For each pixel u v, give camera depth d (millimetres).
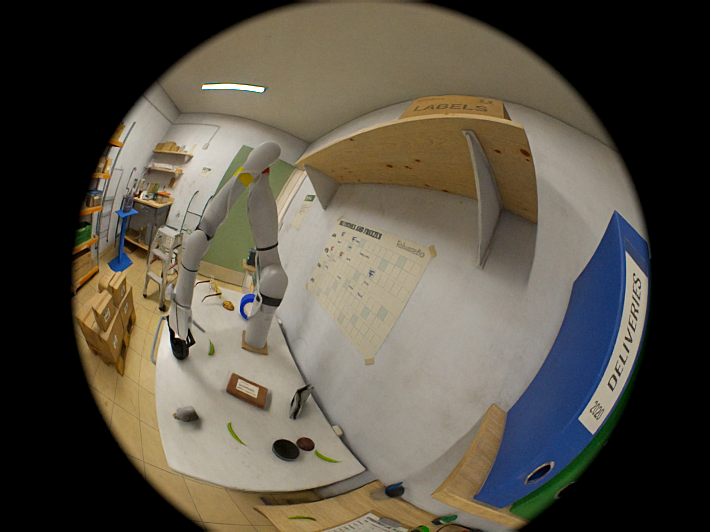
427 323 435
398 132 292
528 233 276
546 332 207
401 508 151
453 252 426
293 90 796
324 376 651
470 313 363
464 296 383
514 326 277
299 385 590
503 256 326
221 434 205
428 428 333
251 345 607
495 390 261
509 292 303
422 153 336
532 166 125
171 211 1351
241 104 856
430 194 511
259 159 355
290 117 1466
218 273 2242
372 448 410
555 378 90
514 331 274
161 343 255
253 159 342
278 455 243
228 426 245
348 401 538
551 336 192
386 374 474
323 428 447
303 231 1122
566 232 172
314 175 852
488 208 288
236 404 345
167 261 938
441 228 464
